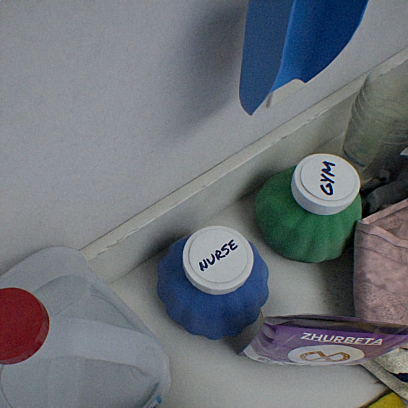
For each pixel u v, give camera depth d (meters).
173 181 0.441
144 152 0.368
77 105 0.279
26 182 0.306
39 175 0.308
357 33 0.441
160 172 0.411
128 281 0.508
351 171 0.447
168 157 0.399
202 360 0.464
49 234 0.375
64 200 0.350
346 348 0.337
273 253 0.520
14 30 0.214
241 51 0.343
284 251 0.490
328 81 0.487
